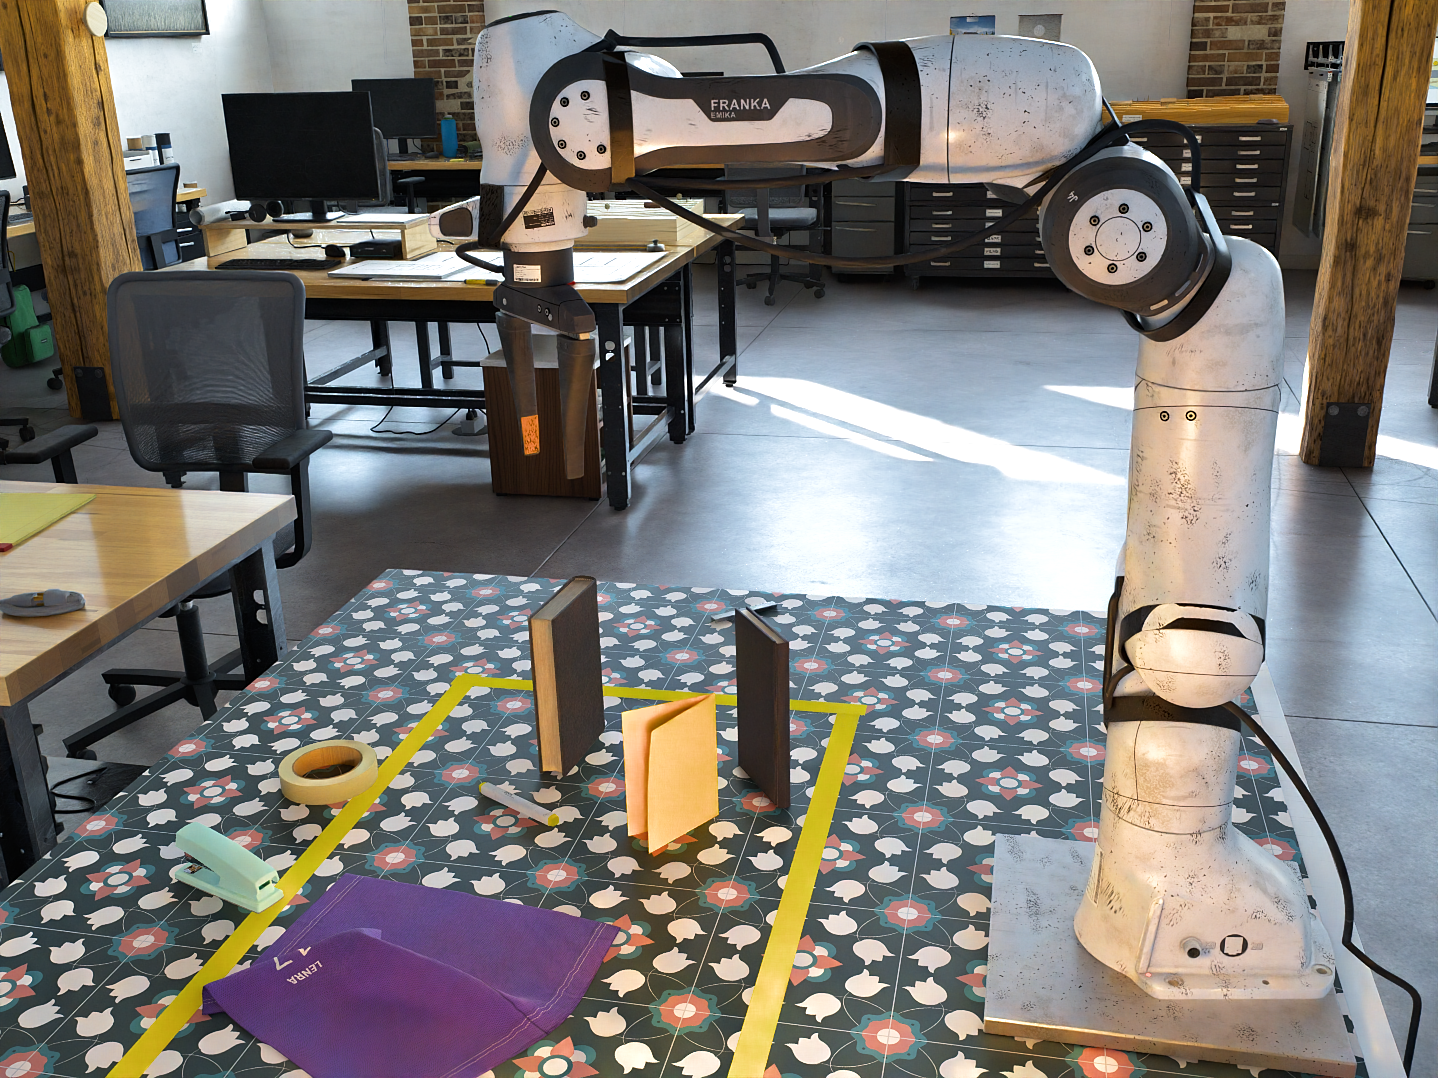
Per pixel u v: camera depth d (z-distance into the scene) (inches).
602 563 167.21
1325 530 171.29
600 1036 47.28
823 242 362.75
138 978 50.87
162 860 58.17
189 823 60.87
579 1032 47.50
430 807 61.60
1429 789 113.91
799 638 77.54
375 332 260.98
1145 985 47.65
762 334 289.05
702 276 358.49
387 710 70.58
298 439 121.39
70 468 125.85
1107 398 233.25
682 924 53.07
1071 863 55.05
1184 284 40.88
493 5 368.05
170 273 128.22
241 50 373.31
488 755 65.90
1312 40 327.88
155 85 338.31
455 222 45.96
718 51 359.14
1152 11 333.39
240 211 205.28
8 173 272.39
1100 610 150.03
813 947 51.53
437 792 62.80
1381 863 104.22
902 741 66.12
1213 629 41.34
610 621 80.46
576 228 45.79
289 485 199.76
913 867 56.24
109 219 228.89
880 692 71.02
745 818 60.05
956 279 344.43
